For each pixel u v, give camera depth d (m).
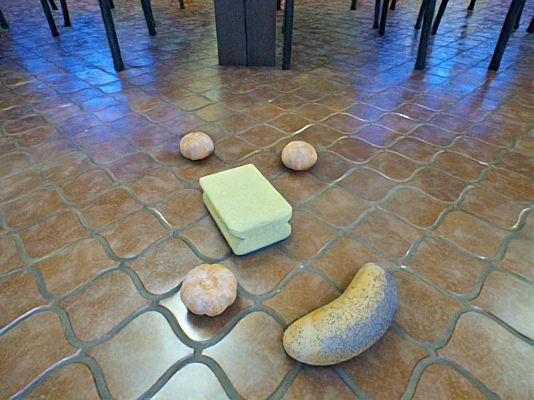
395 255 0.446
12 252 0.453
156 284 0.411
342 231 0.483
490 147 0.666
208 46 1.264
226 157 0.640
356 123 0.750
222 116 0.782
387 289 0.352
